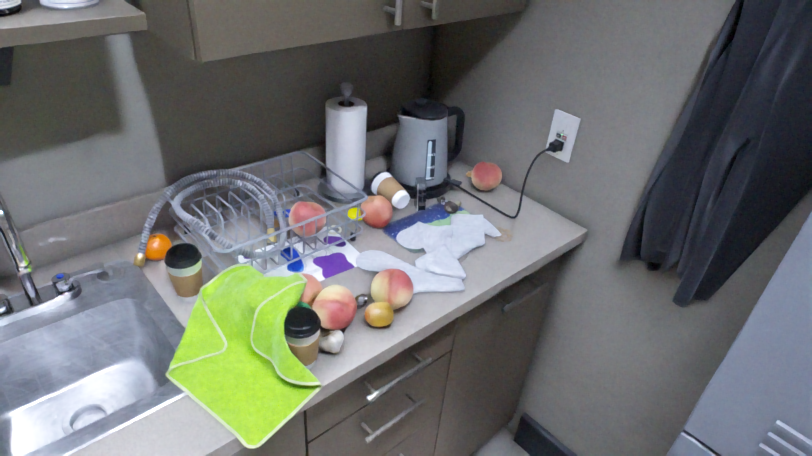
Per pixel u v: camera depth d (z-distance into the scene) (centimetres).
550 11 126.4
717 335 122.7
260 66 125.1
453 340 127.0
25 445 95.7
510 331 146.7
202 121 122.1
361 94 149.0
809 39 89.5
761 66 90.6
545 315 160.9
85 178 111.2
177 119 118.1
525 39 134.0
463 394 146.0
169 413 86.2
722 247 113.4
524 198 148.9
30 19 75.4
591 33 120.8
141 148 115.9
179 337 98.7
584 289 146.7
